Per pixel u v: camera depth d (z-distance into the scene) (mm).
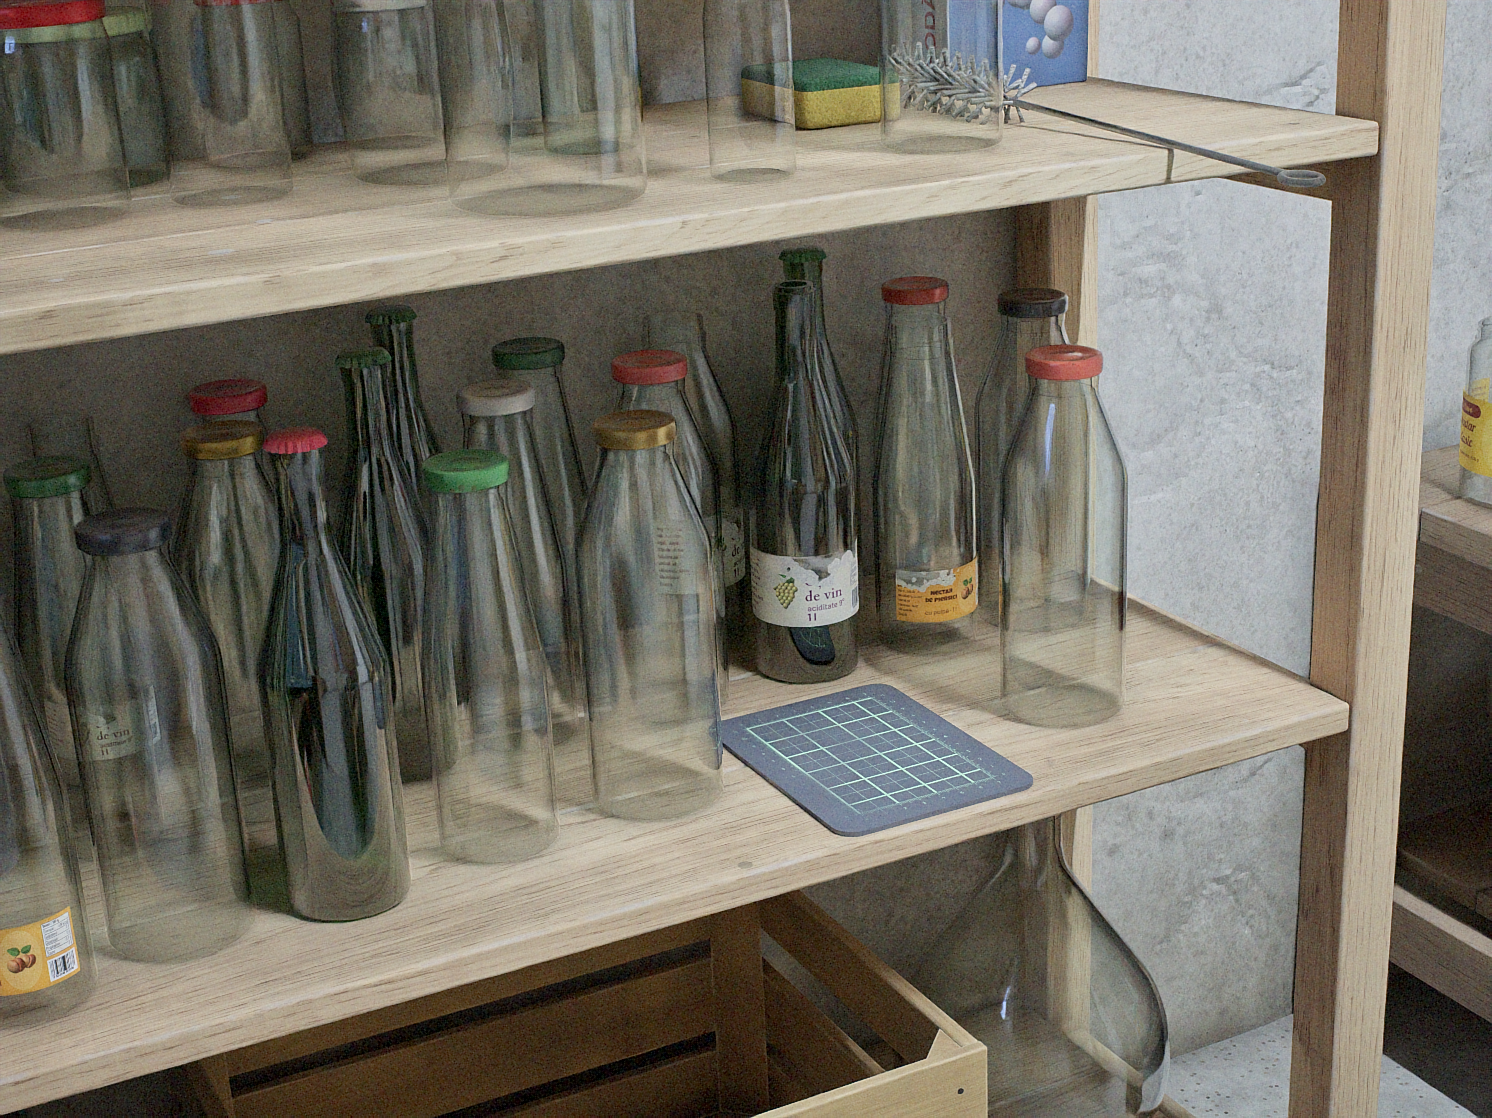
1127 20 1589
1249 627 1816
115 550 1051
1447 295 1814
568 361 1464
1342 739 1370
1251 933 1928
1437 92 1243
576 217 1057
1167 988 1894
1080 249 1569
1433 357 1824
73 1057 1031
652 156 1225
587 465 1495
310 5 1320
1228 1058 1917
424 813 1266
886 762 1297
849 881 1700
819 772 1288
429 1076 1523
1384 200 1248
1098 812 1802
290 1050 1466
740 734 1345
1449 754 1977
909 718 1356
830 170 1153
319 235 1044
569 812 1263
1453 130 1767
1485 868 1848
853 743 1324
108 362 1322
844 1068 1500
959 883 1754
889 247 1554
